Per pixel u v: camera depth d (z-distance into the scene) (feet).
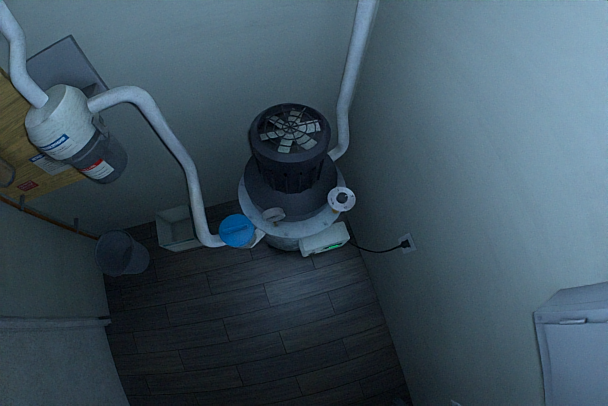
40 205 3.118
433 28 1.467
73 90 1.469
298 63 2.472
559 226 0.996
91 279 4.192
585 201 0.802
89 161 1.947
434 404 2.804
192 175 2.835
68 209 3.569
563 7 0.527
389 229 3.421
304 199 2.878
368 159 3.455
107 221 4.488
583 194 0.809
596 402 0.349
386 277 3.951
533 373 1.114
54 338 2.699
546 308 0.896
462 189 1.828
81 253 4.153
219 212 5.258
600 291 0.635
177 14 1.562
